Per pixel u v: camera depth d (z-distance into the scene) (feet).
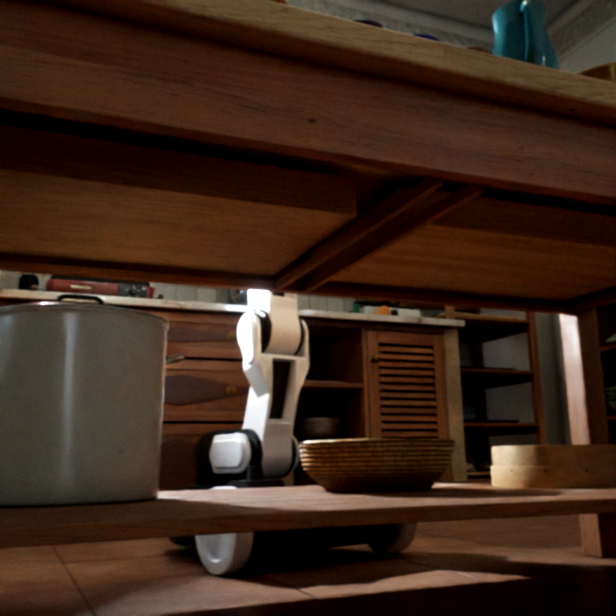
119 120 2.844
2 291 8.384
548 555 6.380
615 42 13.322
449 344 10.860
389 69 3.312
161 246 4.767
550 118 3.738
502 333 12.673
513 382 12.313
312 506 3.042
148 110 2.873
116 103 2.827
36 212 4.088
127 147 3.760
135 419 3.757
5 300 8.523
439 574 5.402
